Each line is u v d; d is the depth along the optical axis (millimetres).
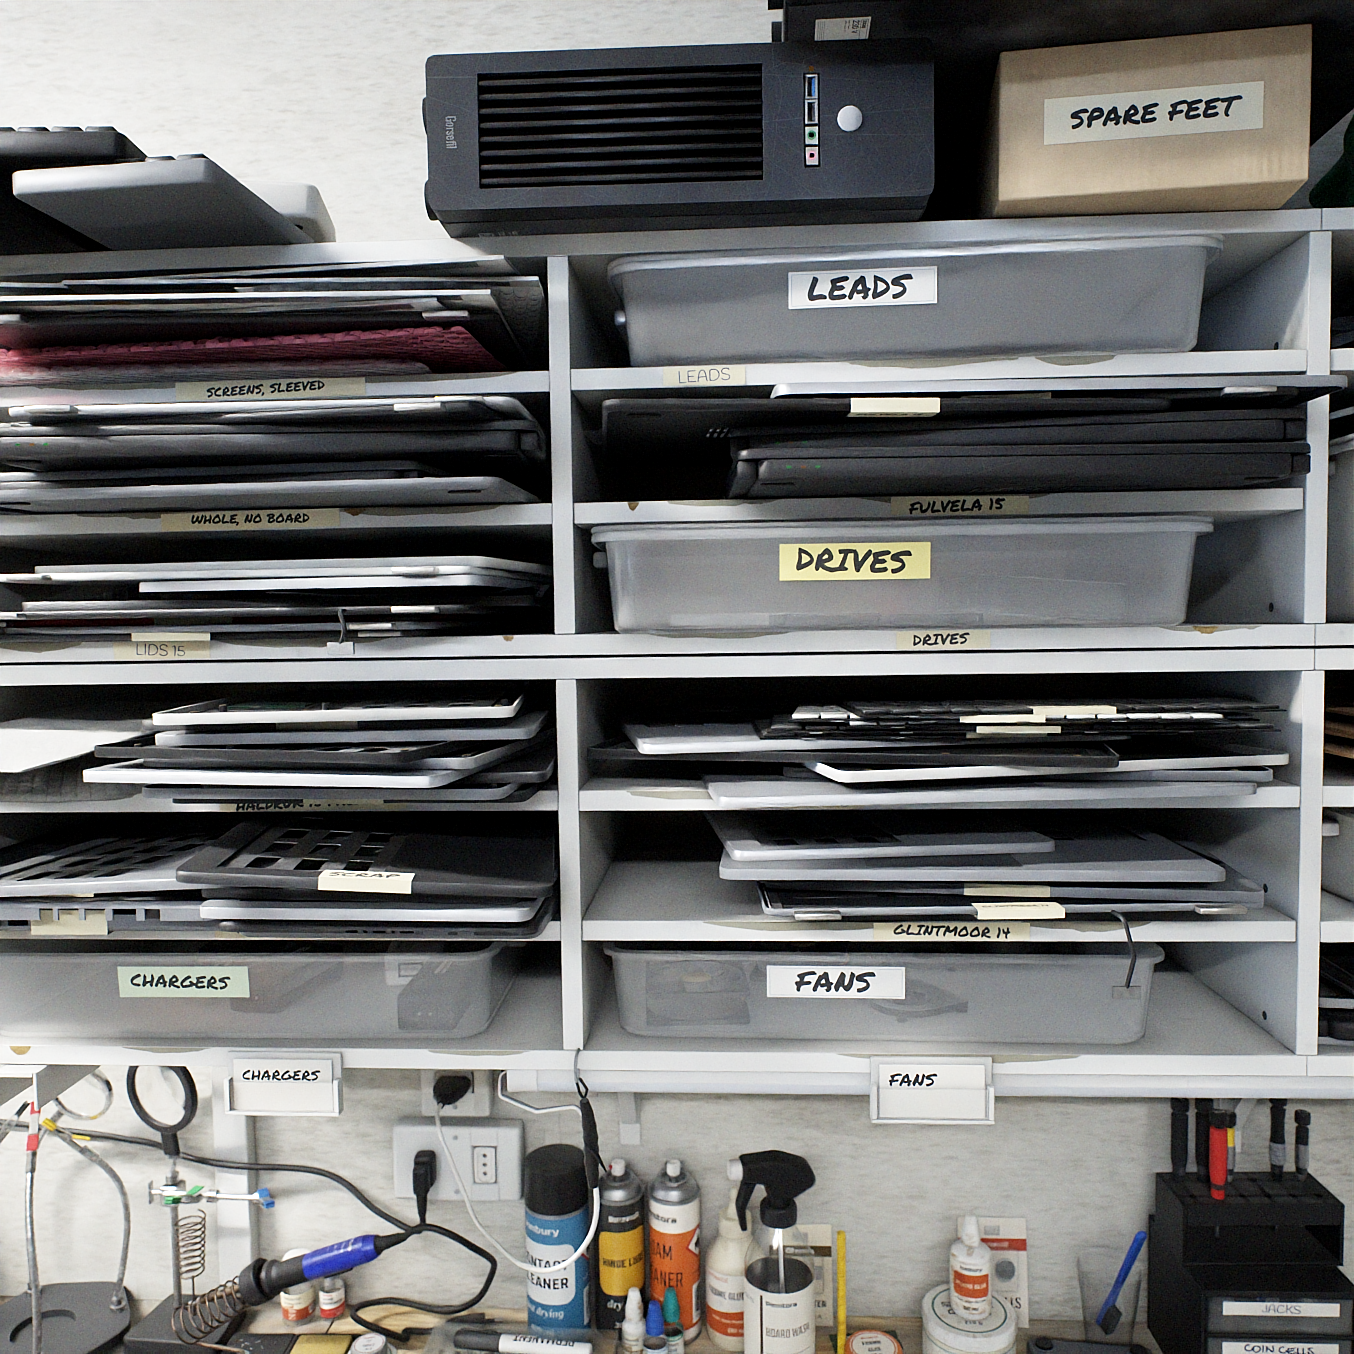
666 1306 1064
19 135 668
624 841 1069
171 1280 1179
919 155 698
